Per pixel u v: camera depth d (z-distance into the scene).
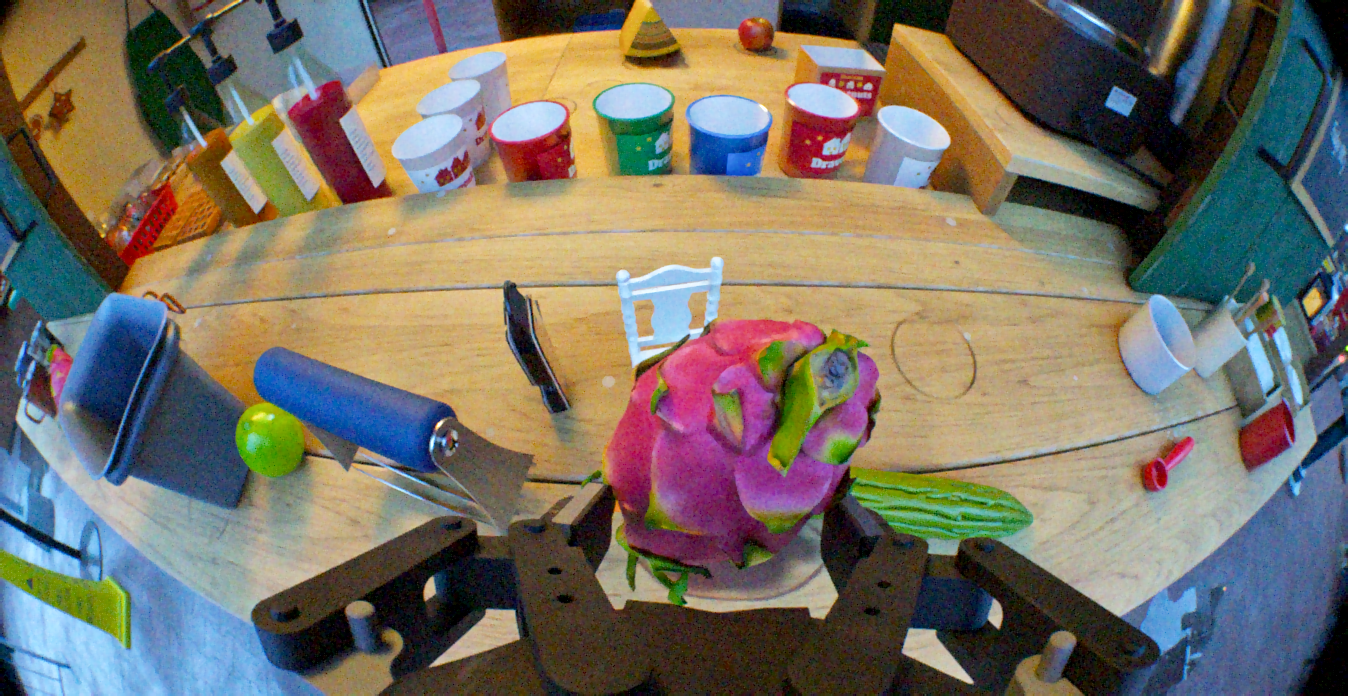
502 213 0.390
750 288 0.336
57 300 0.332
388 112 0.628
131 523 0.217
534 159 0.401
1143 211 0.487
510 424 0.285
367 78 0.677
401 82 0.694
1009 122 0.347
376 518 0.250
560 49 0.697
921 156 0.382
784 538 0.125
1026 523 0.214
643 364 0.150
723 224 0.371
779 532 0.102
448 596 0.085
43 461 1.002
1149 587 0.177
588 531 0.111
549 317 0.327
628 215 0.380
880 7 1.411
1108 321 0.310
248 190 0.429
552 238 0.369
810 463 0.104
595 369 0.304
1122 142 0.312
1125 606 0.177
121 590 0.766
